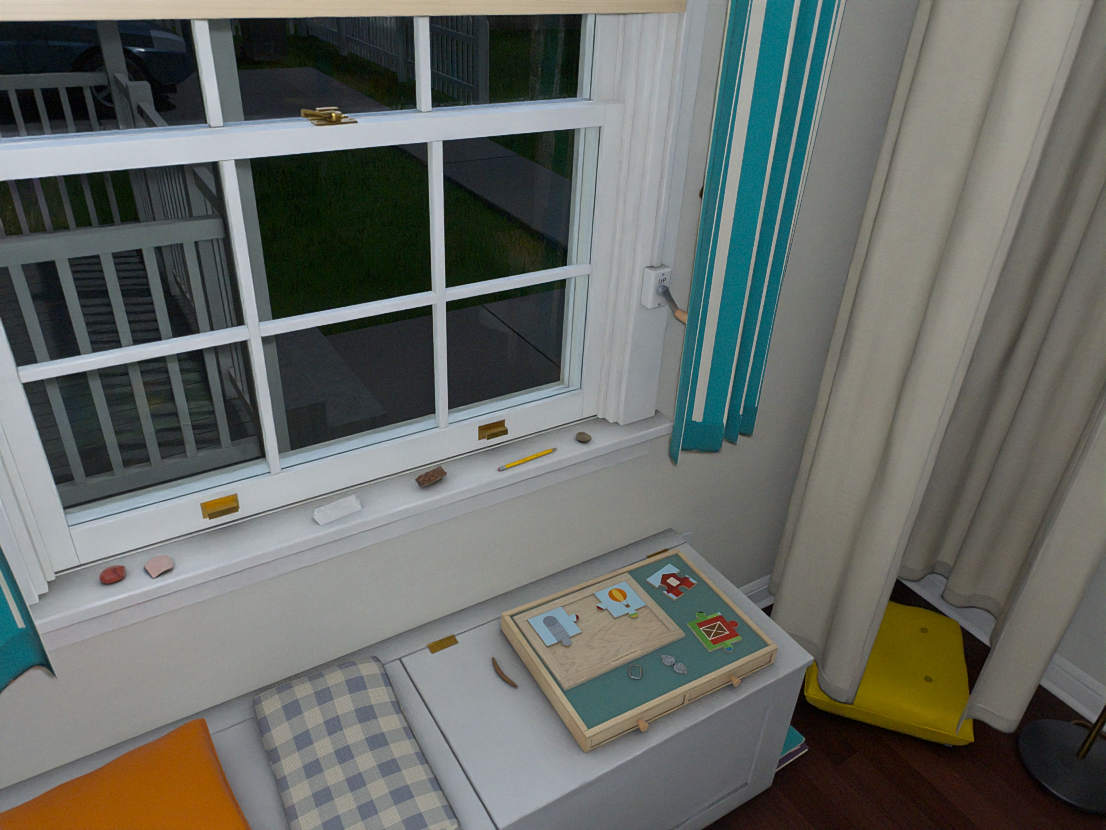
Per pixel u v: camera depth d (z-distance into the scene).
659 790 1.662
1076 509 1.672
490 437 1.615
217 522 1.409
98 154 1.062
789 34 1.248
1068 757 2.022
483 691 1.599
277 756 1.427
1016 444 2.042
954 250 1.460
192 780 1.303
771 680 1.658
